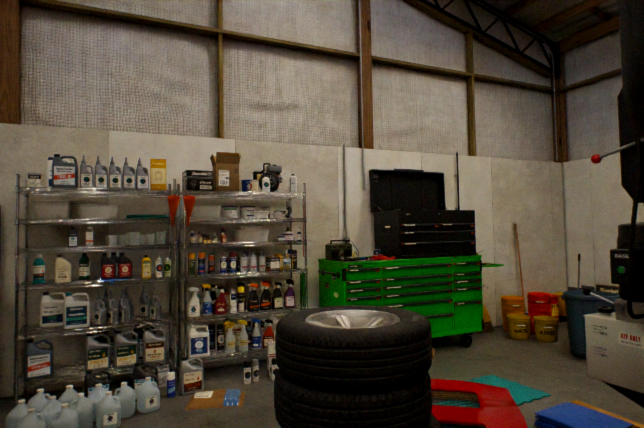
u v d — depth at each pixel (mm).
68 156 3770
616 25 6226
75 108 4259
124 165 3924
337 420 1539
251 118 4987
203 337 4120
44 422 2957
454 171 6044
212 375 4360
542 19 6721
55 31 4222
